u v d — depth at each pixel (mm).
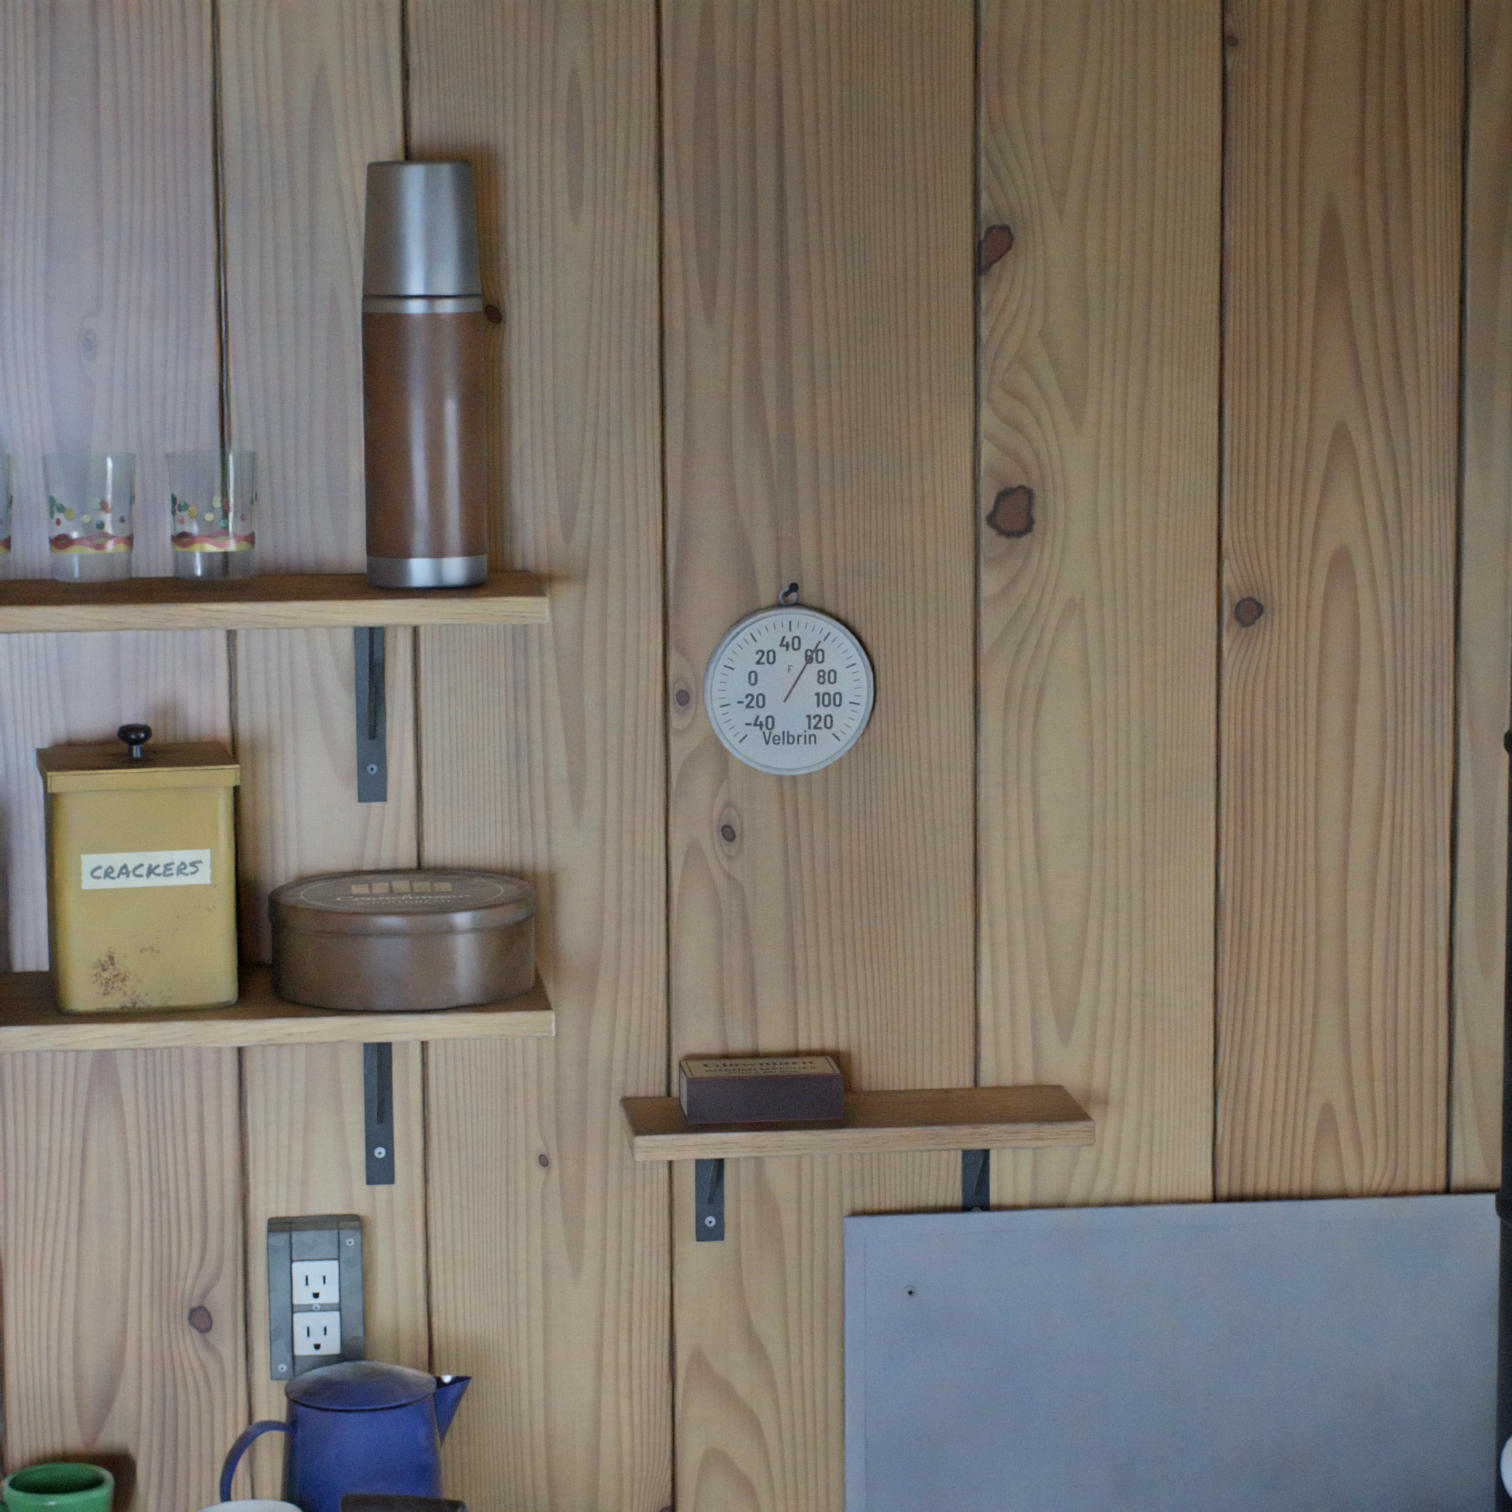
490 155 2912
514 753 2973
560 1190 3022
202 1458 3019
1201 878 3043
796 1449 3069
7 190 2878
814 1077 2932
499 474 2944
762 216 2939
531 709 2970
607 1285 3035
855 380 2963
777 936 3013
